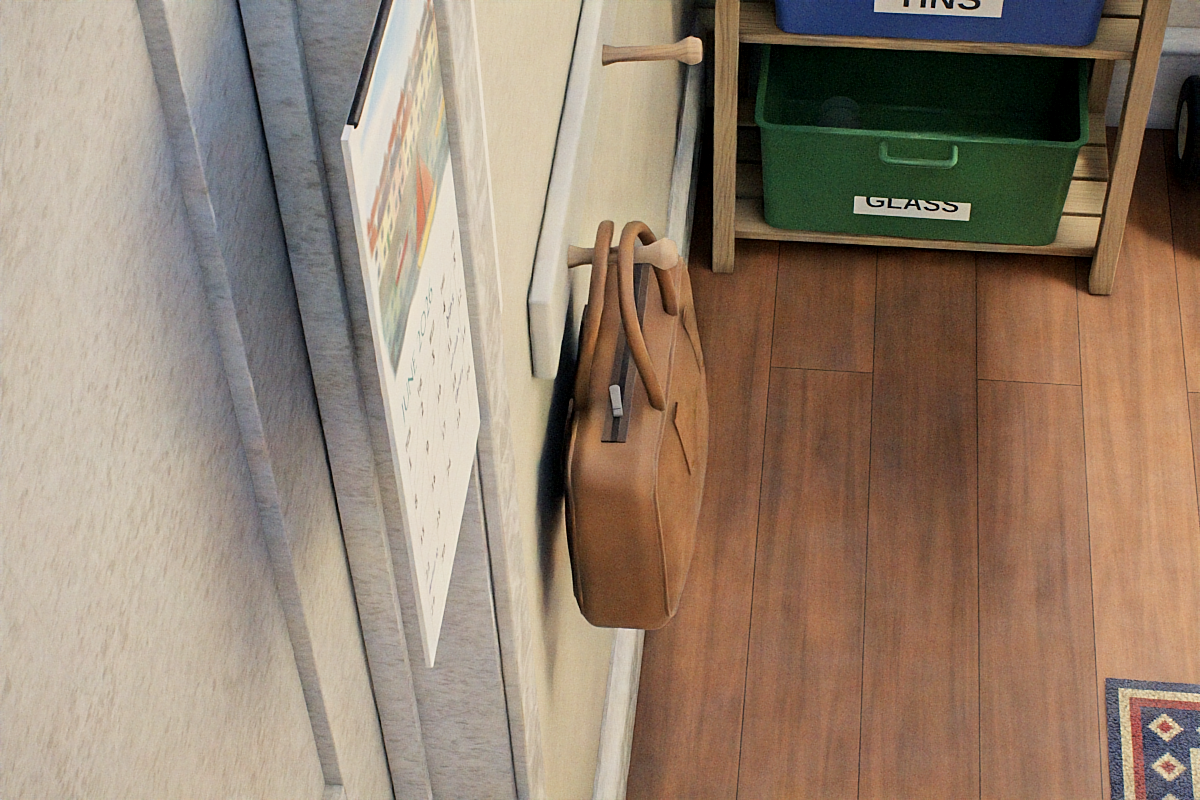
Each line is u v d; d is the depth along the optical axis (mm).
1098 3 2873
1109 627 2827
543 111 1670
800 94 3436
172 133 1087
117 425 1036
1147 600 2854
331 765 1534
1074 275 3258
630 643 2636
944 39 2950
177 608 1155
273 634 1372
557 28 1724
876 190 3165
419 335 1171
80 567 995
